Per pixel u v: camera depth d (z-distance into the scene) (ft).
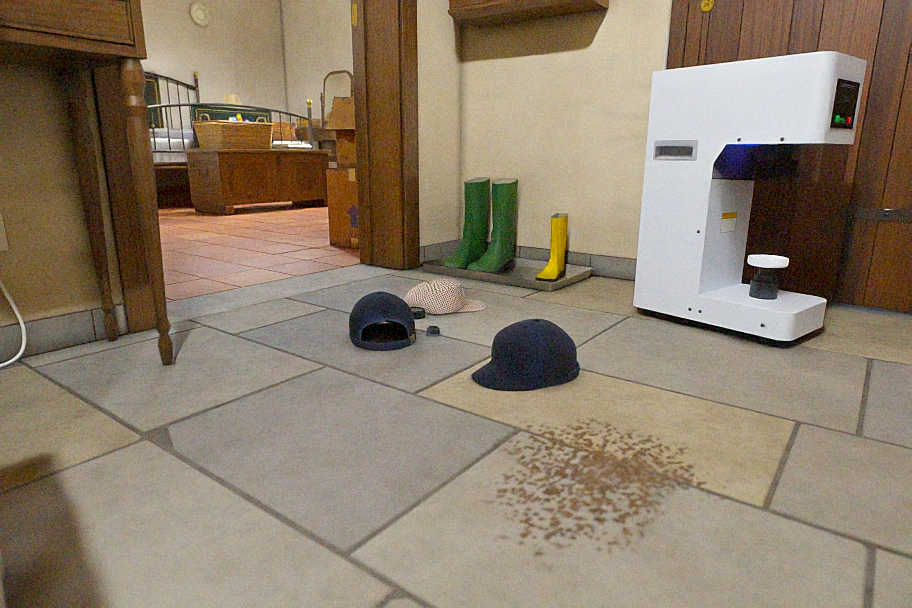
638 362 4.456
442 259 8.176
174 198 19.830
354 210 9.453
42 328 4.548
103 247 4.699
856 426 3.432
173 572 2.207
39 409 3.593
